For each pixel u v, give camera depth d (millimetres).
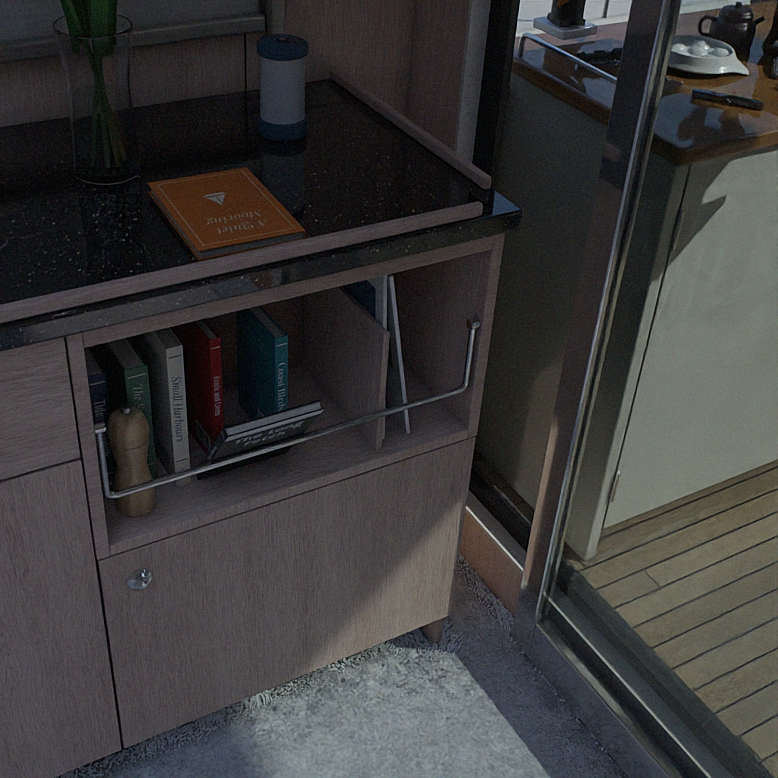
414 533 1664
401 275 1655
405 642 1902
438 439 1571
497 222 1369
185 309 1221
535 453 2144
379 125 1581
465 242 1362
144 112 1573
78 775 1656
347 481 1520
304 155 1481
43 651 1400
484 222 1357
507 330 2120
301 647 1677
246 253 1213
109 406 1452
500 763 1714
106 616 1424
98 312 1144
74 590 1369
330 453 1530
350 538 1592
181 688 1583
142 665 1512
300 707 1781
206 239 1242
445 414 1620
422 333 1643
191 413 1520
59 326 1130
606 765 1722
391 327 1457
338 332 1548
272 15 1569
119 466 1364
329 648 1716
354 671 1847
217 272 1201
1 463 1208
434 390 1656
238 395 1603
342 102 1647
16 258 1212
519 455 2199
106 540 1350
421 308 1626
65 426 1225
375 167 1461
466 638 1920
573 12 1944
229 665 1611
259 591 1553
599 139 1740
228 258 1202
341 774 1683
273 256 1228
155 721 1594
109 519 1397
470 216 1348
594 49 1916
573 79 1785
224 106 1608
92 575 1371
